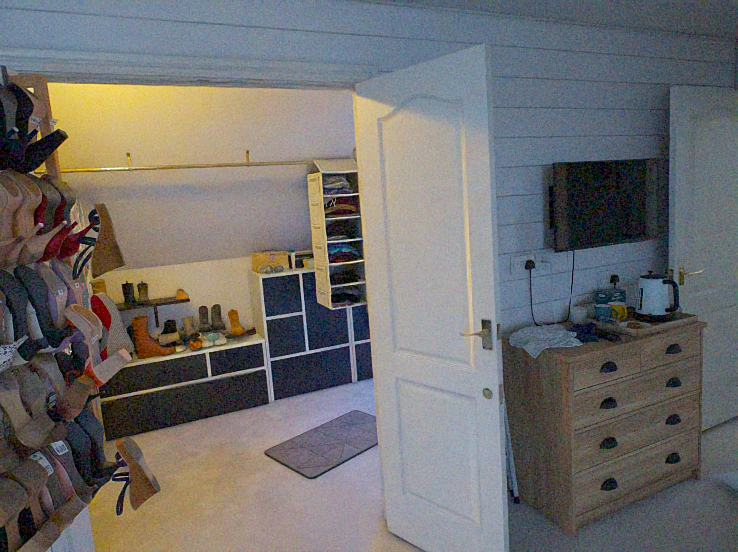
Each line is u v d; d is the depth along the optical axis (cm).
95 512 265.9
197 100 283.0
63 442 148.5
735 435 297.5
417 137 187.5
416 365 204.6
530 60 244.3
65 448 147.7
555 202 241.5
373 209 208.6
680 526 222.8
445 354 193.4
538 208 255.2
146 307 371.0
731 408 315.1
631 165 260.4
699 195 280.6
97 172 301.2
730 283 303.4
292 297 400.0
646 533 219.9
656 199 270.8
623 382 225.4
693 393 247.4
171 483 289.4
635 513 233.8
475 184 172.9
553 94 252.3
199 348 368.9
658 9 243.9
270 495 270.0
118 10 170.3
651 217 270.5
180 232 369.8
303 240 429.5
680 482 254.8
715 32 289.6
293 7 194.5
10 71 154.7
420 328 200.4
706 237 287.1
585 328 237.6
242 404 387.1
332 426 345.6
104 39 169.4
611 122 270.8
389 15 211.5
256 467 300.5
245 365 389.4
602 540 217.6
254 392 390.2
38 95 153.4
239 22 186.8
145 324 362.8
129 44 172.6
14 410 125.1
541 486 235.9
